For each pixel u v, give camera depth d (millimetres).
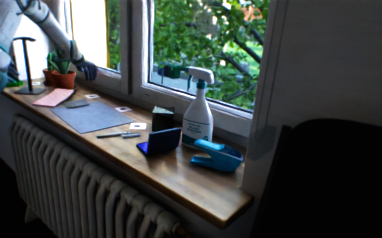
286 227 524
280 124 640
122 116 1193
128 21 1238
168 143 908
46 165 1264
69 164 1148
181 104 1132
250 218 759
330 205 478
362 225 450
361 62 510
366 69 508
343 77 535
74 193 1134
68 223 1240
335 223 473
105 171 1056
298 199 508
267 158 683
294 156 514
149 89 1238
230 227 815
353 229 458
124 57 1300
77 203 1156
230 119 994
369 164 445
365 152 449
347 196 463
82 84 1647
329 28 531
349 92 534
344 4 507
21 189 1634
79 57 1230
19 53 1599
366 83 513
